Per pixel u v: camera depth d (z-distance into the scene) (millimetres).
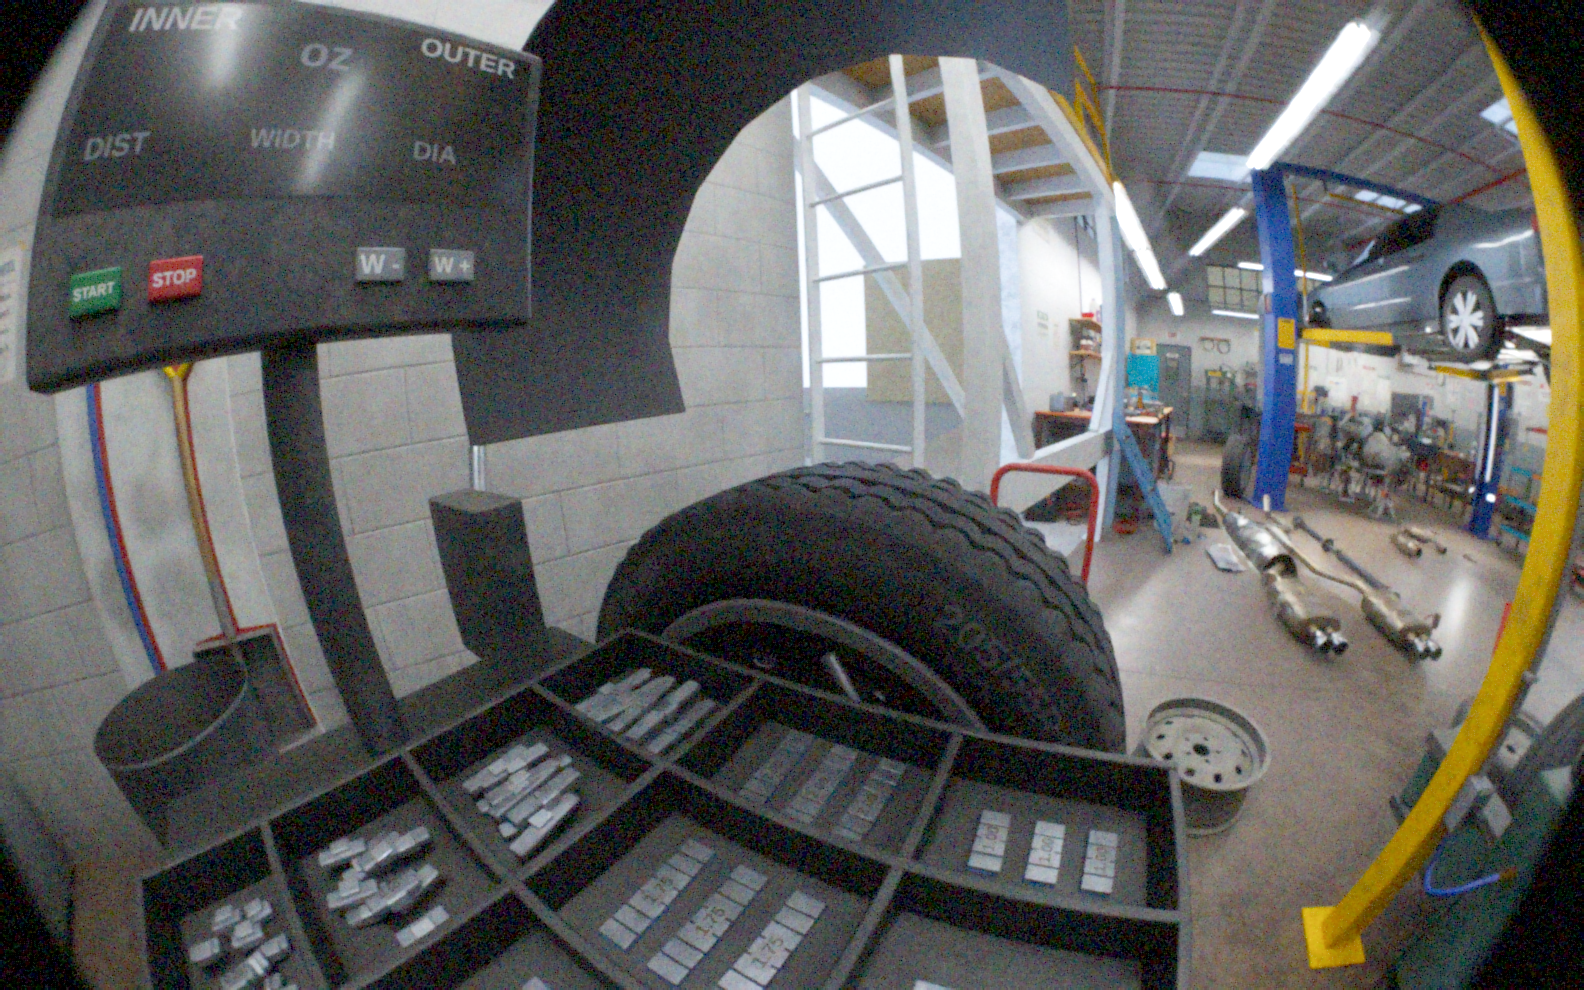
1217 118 3324
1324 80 1000
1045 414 3773
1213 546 2618
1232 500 3767
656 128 627
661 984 150
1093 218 5173
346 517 953
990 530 377
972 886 166
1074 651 304
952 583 320
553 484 1350
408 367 1013
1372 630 1265
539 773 272
